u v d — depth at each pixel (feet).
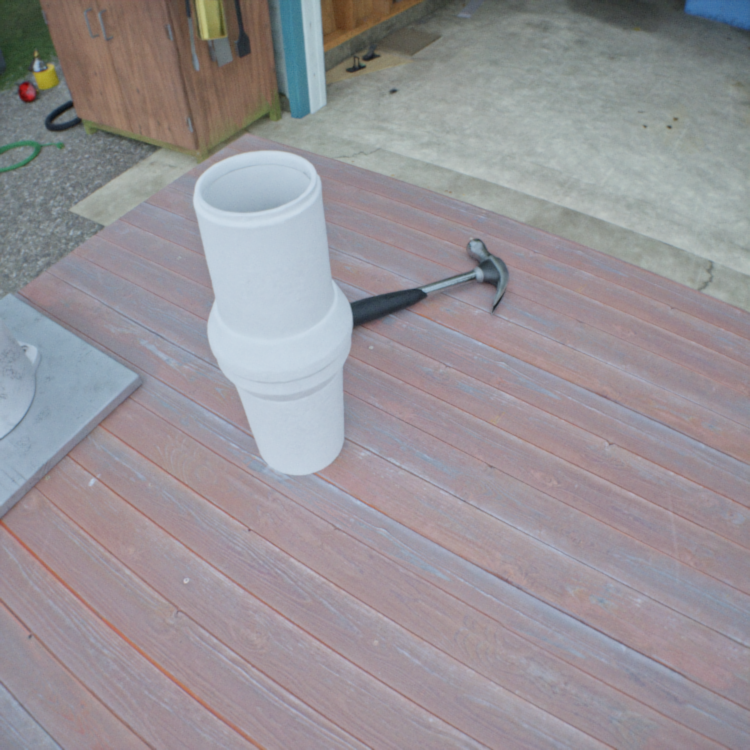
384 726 1.466
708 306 2.425
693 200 7.481
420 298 2.402
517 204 7.380
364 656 1.585
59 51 7.893
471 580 1.716
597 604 1.651
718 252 6.772
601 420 2.064
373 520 1.849
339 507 1.881
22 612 1.659
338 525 1.841
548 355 2.263
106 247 2.773
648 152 8.279
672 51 11.071
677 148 8.385
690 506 1.836
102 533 1.830
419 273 2.577
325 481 1.941
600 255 2.643
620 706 1.465
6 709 1.476
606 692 1.492
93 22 7.109
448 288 2.449
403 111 9.072
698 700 1.457
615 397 2.127
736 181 7.825
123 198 7.741
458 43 11.024
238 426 2.087
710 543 1.750
